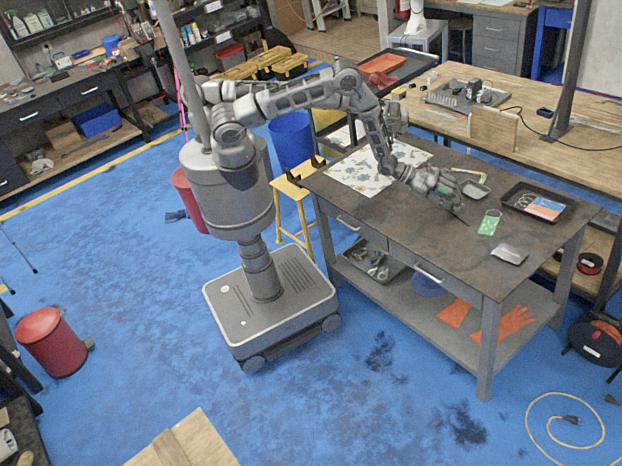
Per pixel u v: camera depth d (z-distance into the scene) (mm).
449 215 2138
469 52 4799
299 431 2346
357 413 2364
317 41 5935
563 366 2363
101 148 4701
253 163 2003
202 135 2042
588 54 2119
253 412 2465
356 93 1811
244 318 2578
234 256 3399
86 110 5056
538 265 1838
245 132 1861
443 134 2620
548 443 2109
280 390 2534
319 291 2630
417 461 2147
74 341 2825
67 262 3684
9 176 4284
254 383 2593
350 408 2390
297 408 2440
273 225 3586
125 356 2889
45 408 2707
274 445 2315
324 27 6042
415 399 2367
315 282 2686
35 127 4920
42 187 4647
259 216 2208
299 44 5977
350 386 2481
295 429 2358
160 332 2984
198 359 2778
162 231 3771
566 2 3625
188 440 1749
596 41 2066
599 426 2125
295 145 3732
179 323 3013
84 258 3685
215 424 2452
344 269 2837
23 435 2367
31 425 2402
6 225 4241
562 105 2292
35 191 4612
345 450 2238
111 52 4551
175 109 5484
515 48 4136
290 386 2541
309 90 1777
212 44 5378
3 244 4023
